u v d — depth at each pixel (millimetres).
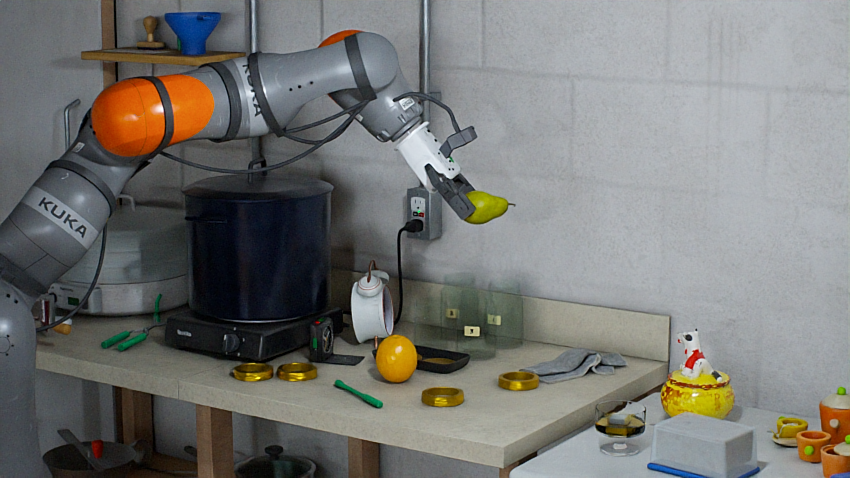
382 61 2702
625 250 3146
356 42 2689
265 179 3199
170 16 3504
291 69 2680
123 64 3810
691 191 3048
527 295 3286
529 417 2774
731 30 2953
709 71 2990
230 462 3122
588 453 2676
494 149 3276
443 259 3387
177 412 3886
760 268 2994
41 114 3900
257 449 3760
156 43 3670
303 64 2681
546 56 3177
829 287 2923
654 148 3078
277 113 2688
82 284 3451
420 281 3415
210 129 2642
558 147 3194
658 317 3113
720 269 3039
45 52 3860
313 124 2738
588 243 3189
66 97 3843
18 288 2614
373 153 3445
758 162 2964
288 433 3699
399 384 2976
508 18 3211
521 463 2694
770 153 2948
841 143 2869
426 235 3341
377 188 3453
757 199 2976
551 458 2652
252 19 3534
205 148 3706
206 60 3489
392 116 2738
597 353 3060
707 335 3075
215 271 3125
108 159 2661
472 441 2650
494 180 3288
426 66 3303
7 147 3986
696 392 2782
